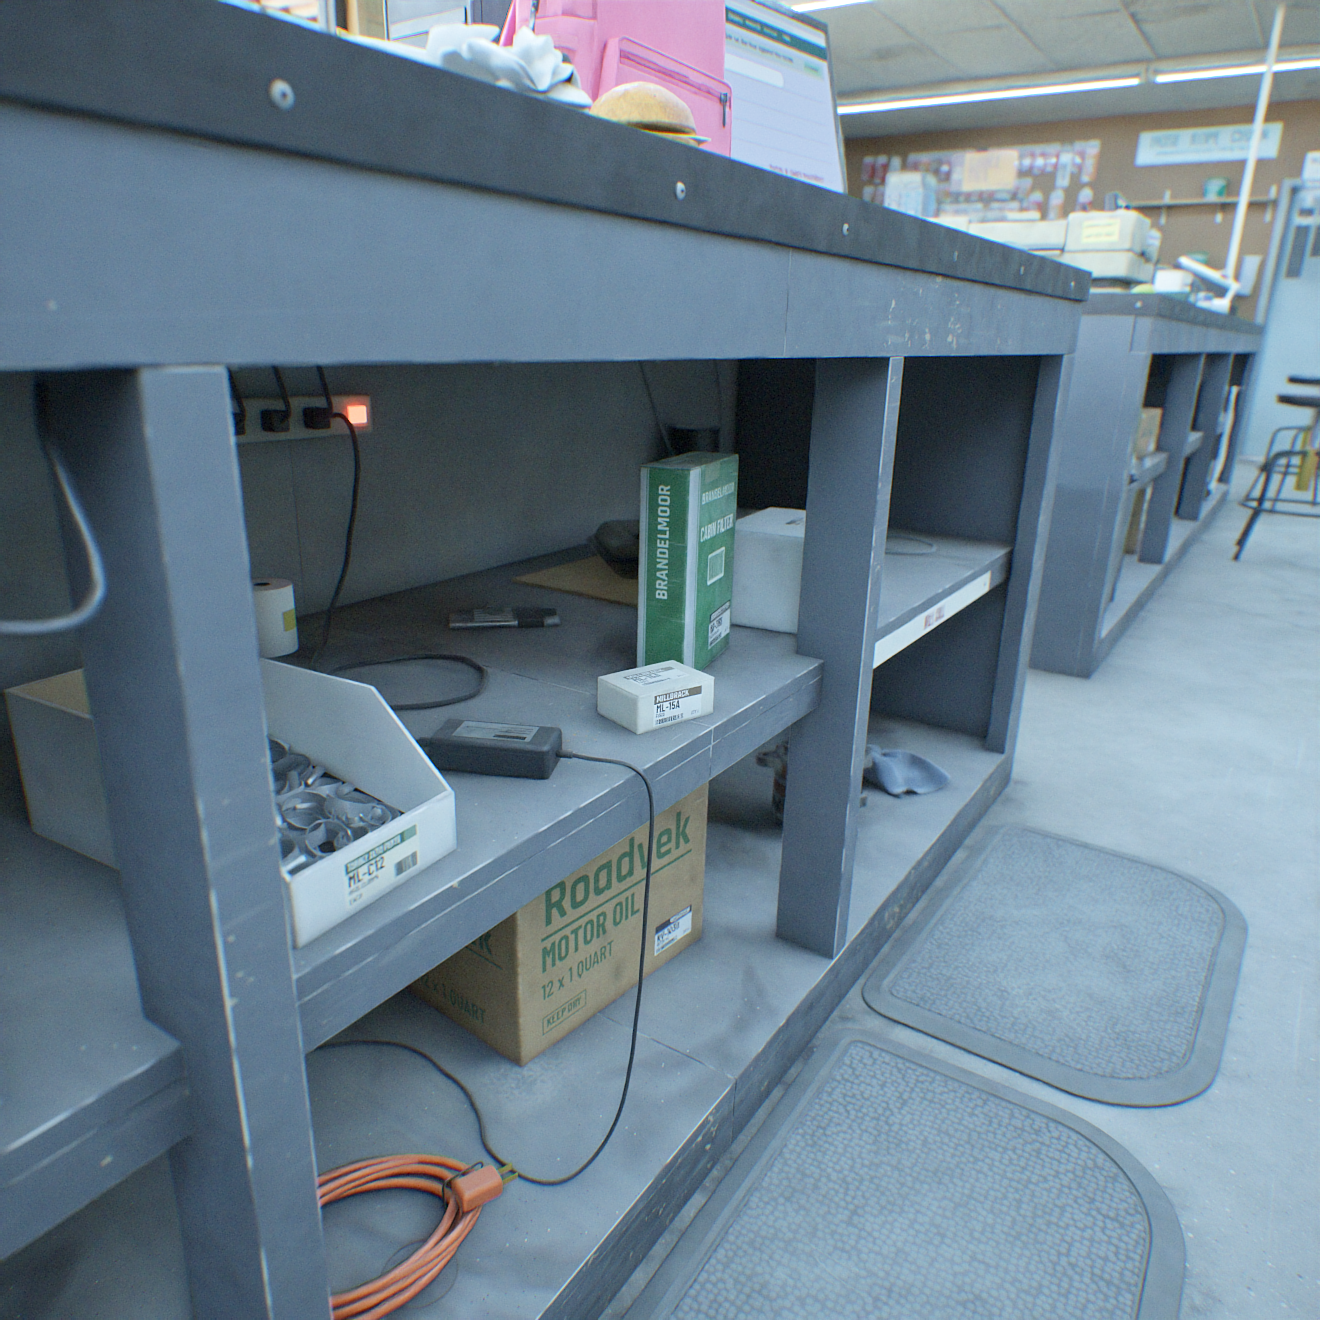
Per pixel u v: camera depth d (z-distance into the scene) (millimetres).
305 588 1313
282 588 1137
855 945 1370
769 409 2127
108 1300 825
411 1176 937
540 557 1687
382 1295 808
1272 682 2725
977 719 2047
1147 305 2398
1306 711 2514
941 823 1677
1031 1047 1274
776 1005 1210
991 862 1722
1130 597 3209
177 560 425
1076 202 8246
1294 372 7816
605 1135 1008
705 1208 1032
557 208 578
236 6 393
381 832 664
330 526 1327
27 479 1002
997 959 1453
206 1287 604
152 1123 528
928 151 8779
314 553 1314
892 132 8905
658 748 929
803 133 1598
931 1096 1187
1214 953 1485
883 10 5575
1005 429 1870
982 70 6752
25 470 999
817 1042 1288
